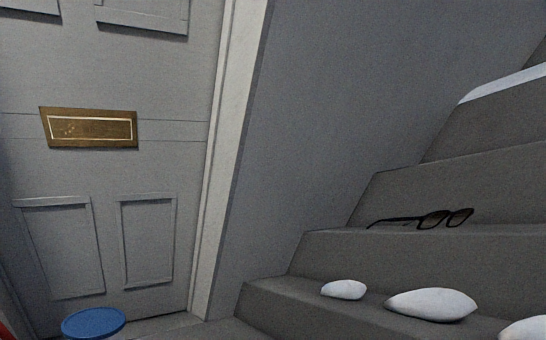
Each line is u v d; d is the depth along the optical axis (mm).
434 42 532
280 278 822
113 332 499
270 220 696
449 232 472
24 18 404
